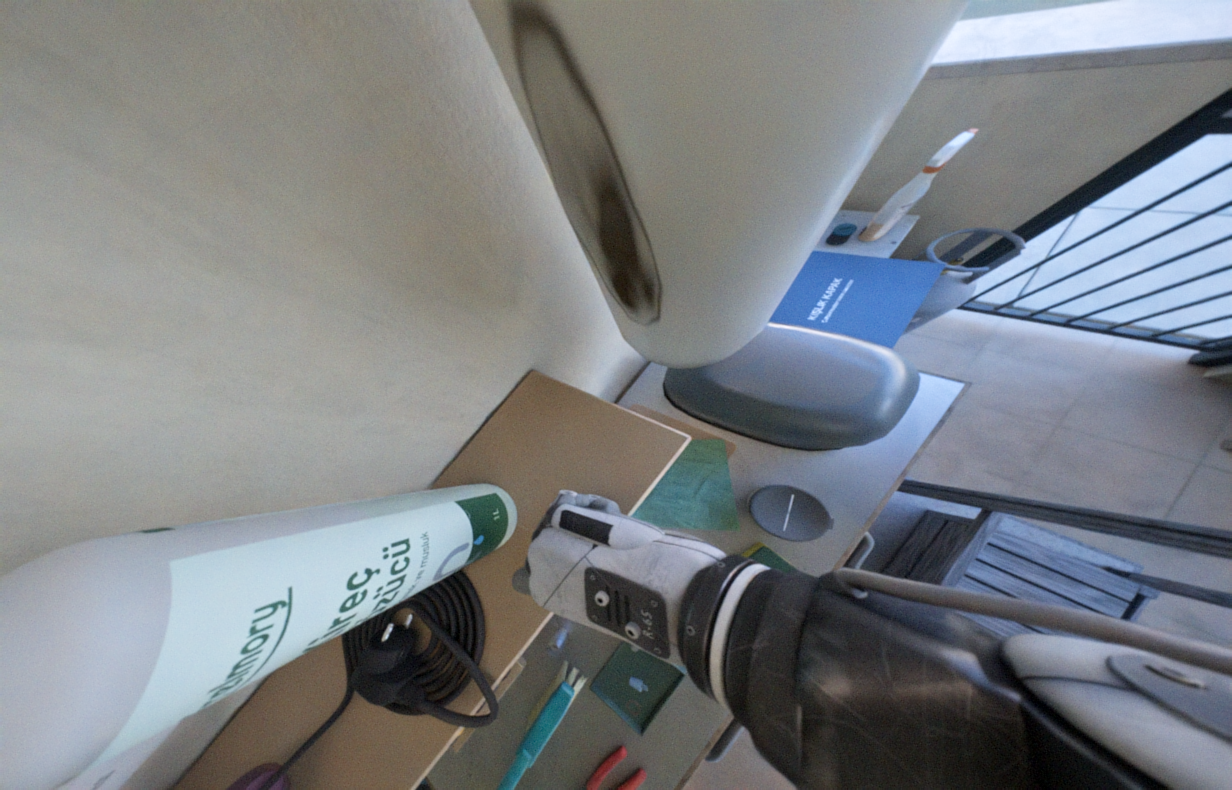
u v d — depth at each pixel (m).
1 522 0.106
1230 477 0.867
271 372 0.141
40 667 0.065
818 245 0.886
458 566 0.190
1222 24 0.470
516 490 0.268
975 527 0.705
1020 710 0.053
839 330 0.785
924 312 0.923
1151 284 1.070
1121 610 0.657
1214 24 0.473
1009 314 1.091
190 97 0.086
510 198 0.180
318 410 0.169
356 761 0.232
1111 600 0.665
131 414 0.115
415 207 0.145
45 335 0.091
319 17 0.094
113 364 0.104
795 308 0.839
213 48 0.084
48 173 0.077
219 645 0.085
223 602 0.089
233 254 0.110
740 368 0.430
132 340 0.104
